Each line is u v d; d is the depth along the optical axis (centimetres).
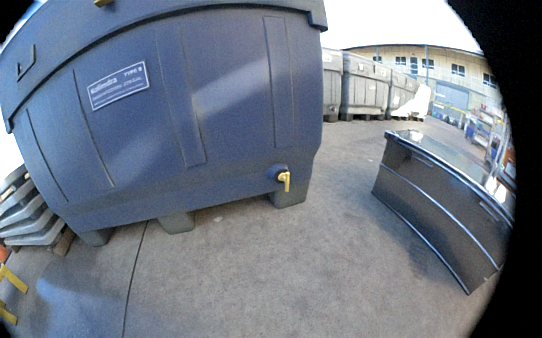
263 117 44.5
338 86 168.0
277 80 38.6
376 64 151.8
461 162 22.3
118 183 44.3
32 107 19.1
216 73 35.2
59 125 27.6
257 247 56.5
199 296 42.0
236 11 25.9
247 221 68.5
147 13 19.8
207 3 22.2
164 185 49.7
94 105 29.6
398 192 51.2
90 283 41.8
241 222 68.5
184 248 59.4
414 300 21.9
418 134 48.7
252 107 42.3
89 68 23.6
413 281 27.2
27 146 23.8
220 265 51.7
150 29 23.9
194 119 40.1
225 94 38.8
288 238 57.7
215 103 39.6
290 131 48.0
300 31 31.1
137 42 24.9
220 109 40.8
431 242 32.4
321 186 81.6
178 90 35.0
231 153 48.6
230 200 60.5
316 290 38.5
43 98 20.3
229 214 73.7
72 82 23.1
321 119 48.9
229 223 68.8
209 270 50.3
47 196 36.3
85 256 54.1
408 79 171.6
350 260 43.7
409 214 45.4
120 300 38.2
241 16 27.0
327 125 189.1
